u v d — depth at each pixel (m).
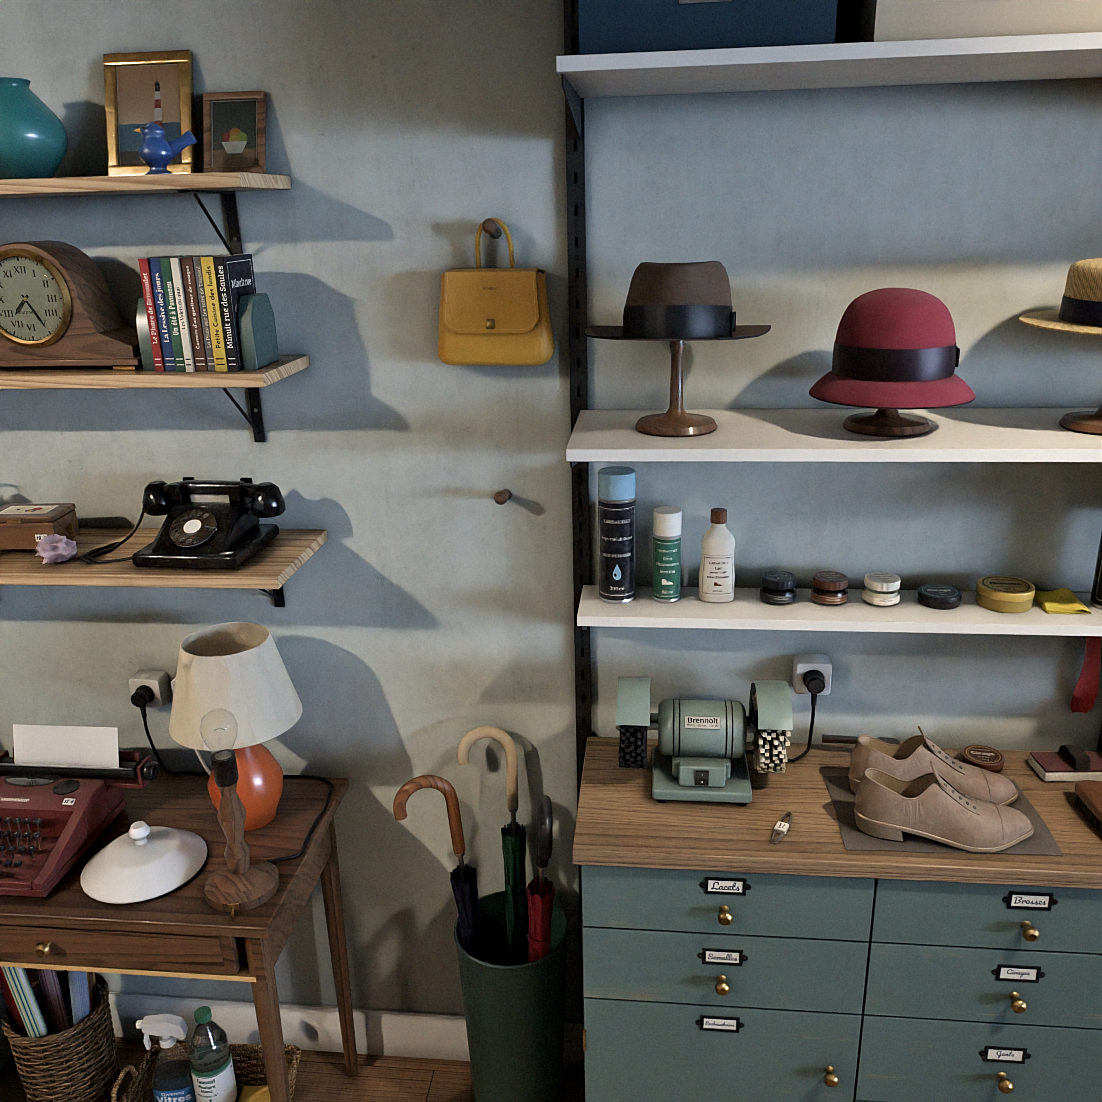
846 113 1.559
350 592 1.926
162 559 1.682
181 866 1.737
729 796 1.686
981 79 1.477
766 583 1.730
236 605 1.962
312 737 2.043
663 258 1.660
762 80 1.416
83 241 1.757
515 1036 1.914
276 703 1.782
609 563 1.736
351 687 1.995
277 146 1.668
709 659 1.889
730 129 1.584
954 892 1.562
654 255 1.660
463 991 1.957
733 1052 1.713
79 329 1.634
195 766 2.099
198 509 1.733
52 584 1.694
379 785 2.064
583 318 1.693
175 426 1.853
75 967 1.728
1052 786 1.730
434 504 1.847
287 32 1.609
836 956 1.625
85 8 1.630
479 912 2.040
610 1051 1.742
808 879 1.583
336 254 1.716
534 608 1.894
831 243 1.624
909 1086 1.696
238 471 1.868
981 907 1.565
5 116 1.533
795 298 1.658
